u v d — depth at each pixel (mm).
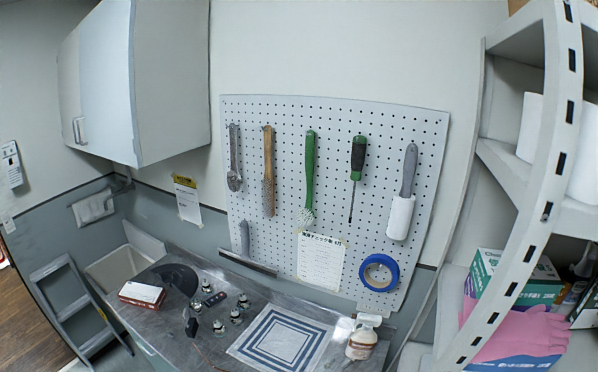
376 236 653
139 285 910
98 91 600
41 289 847
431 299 646
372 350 682
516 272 195
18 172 678
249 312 906
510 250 208
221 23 673
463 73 450
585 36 99
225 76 732
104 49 528
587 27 81
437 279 620
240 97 700
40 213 873
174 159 971
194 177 945
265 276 949
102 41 524
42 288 855
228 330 815
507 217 491
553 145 146
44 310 841
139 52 506
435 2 417
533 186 180
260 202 793
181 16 581
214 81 756
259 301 963
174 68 622
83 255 1149
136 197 1254
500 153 332
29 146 772
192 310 884
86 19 551
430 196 553
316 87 622
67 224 1043
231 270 1039
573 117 125
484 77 418
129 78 504
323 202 692
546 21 121
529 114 282
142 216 1290
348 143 606
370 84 560
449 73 466
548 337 229
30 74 676
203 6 637
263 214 804
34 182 827
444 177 548
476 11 378
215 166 872
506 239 505
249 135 729
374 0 478
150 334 737
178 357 672
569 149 136
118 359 1223
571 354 201
